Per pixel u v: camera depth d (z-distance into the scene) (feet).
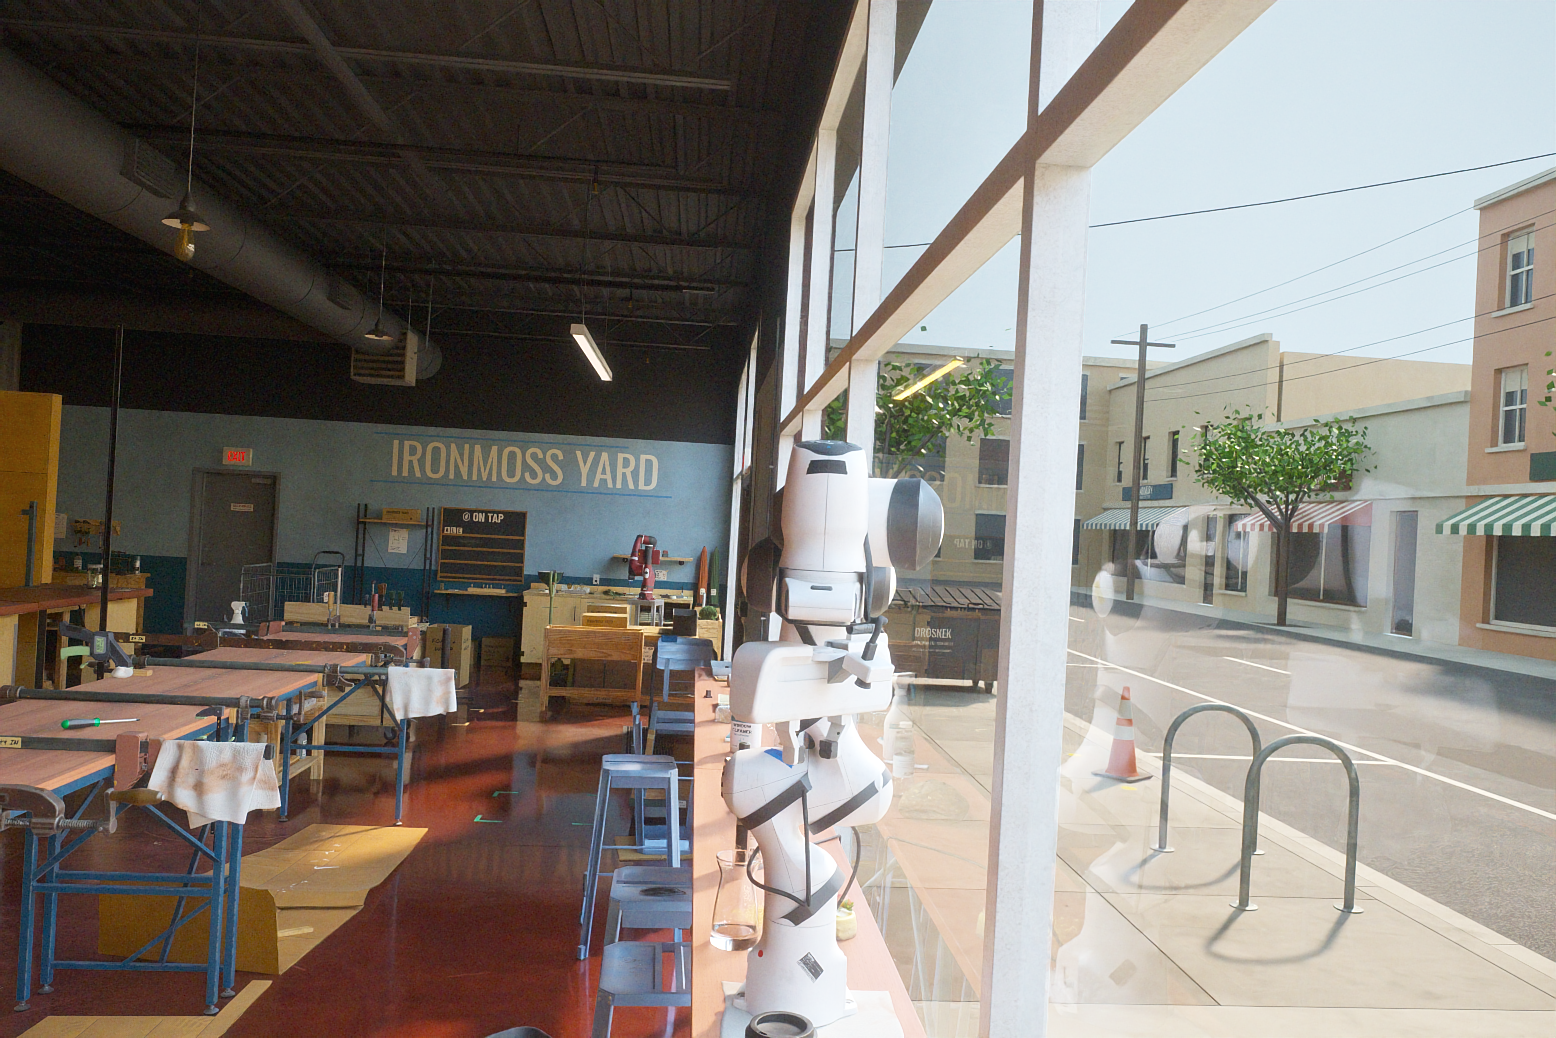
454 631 37.040
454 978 14.061
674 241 26.240
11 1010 12.532
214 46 19.993
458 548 43.430
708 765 10.980
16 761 9.645
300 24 14.796
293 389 42.998
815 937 5.373
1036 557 4.654
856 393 10.217
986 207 5.449
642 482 44.142
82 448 42.322
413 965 14.390
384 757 26.197
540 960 14.779
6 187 29.674
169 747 10.200
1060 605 4.663
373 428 43.254
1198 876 20.196
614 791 24.149
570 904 16.974
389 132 18.883
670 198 27.924
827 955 5.417
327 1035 12.367
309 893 16.370
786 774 5.385
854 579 3.629
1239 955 16.345
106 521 14.531
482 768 25.627
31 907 12.567
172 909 14.032
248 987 13.398
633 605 42.096
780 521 3.824
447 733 29.406
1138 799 26.095
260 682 14.513
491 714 32.509
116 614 26.039
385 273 38.620
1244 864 18.566
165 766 10.199
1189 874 20.290
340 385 43.150
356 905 16.182
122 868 17.472
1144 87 3.830
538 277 30.877
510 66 16.192
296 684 14.707
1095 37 4.681
